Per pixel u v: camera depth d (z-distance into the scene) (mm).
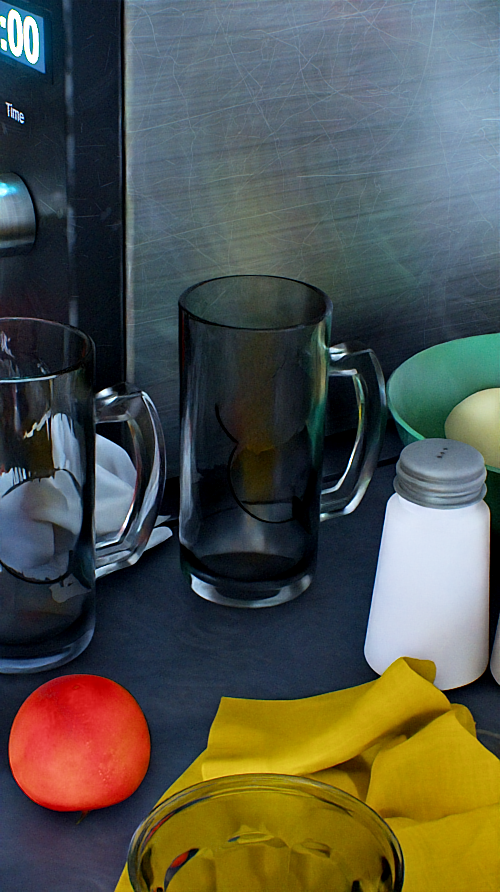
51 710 664
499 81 941
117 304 856
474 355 946
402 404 893
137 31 802
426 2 892
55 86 803
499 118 952
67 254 833
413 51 899
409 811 669
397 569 743
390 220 935
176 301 875
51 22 792
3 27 834
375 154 911
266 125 864
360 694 723
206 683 767
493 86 940
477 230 975
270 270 901
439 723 666
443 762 661
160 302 869
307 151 885
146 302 864
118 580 847
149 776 704
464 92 930
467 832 649
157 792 695
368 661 774
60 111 805
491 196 971
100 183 824
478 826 652
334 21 863
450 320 990
